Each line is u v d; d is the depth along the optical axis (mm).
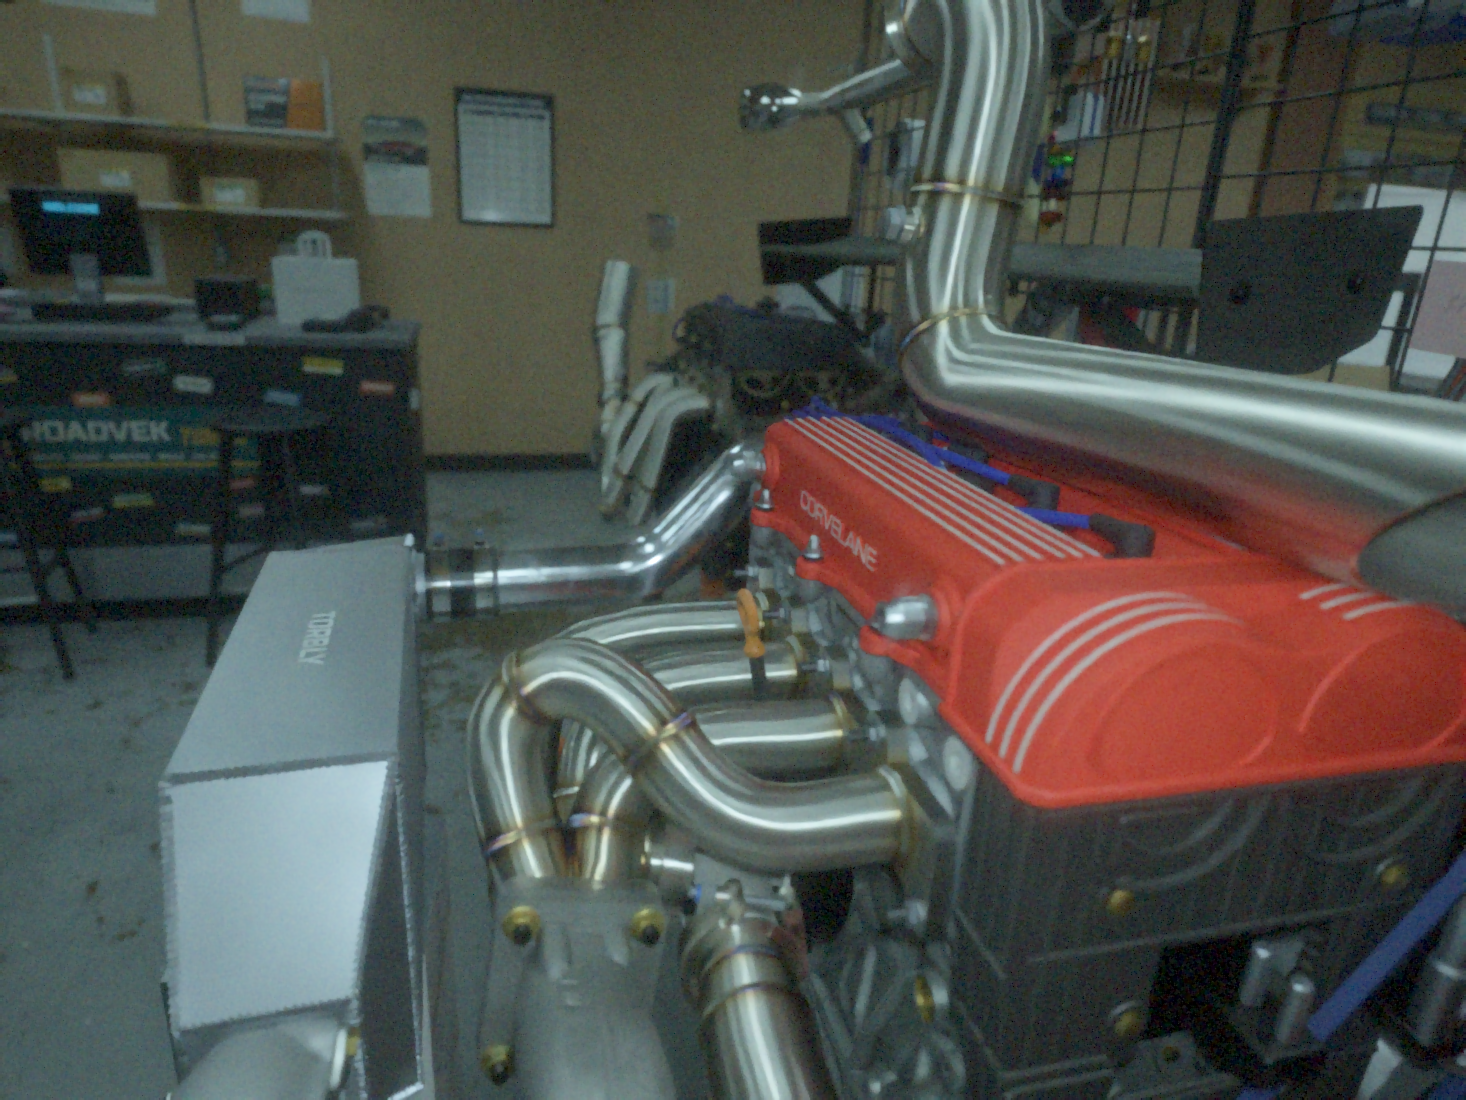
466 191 4630
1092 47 1351
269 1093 370
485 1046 505
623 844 545
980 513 529
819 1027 704
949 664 442
